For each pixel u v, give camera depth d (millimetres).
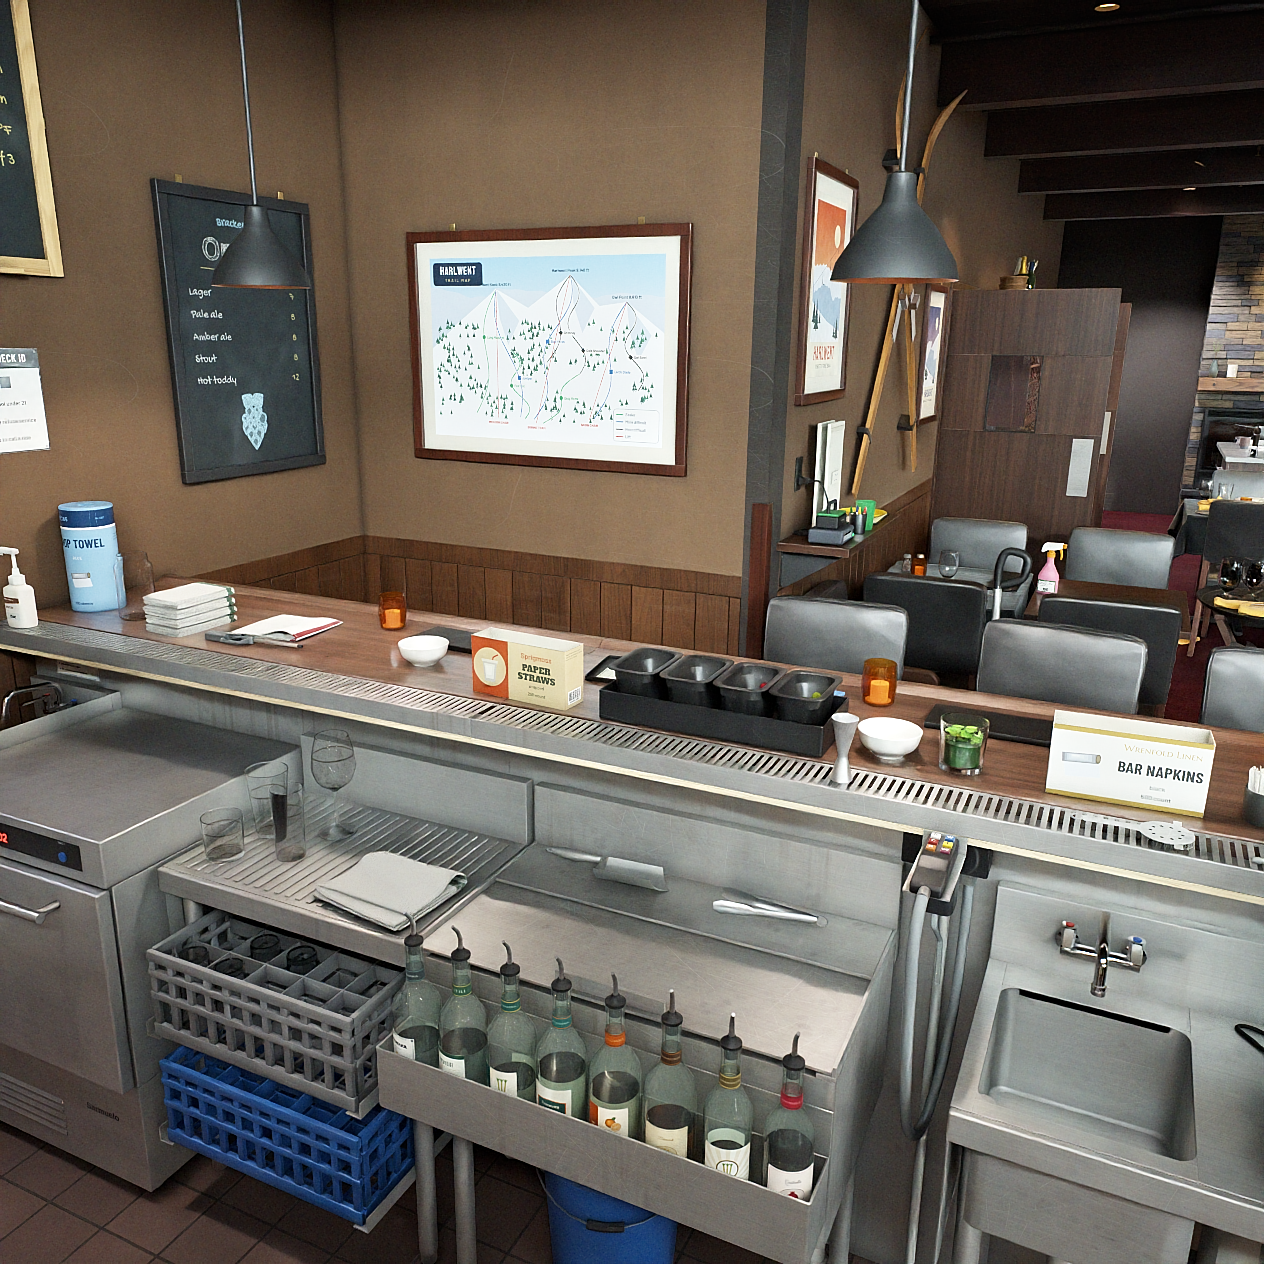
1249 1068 1588
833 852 1940
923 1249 2096
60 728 2604
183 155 3098
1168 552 4932
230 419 3365
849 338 3939
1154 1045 1699
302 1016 1910
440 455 3770
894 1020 2002
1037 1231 1511
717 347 3259
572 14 3208
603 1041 1727
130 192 2957
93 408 2937
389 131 3574
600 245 3334
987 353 5699
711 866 2061
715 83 3074
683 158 3166
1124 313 7501
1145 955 1735
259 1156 2064
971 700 2221
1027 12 4346
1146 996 1756
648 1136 1619
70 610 2860
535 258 3440
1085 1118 1764
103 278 2915
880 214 1790
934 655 4076
